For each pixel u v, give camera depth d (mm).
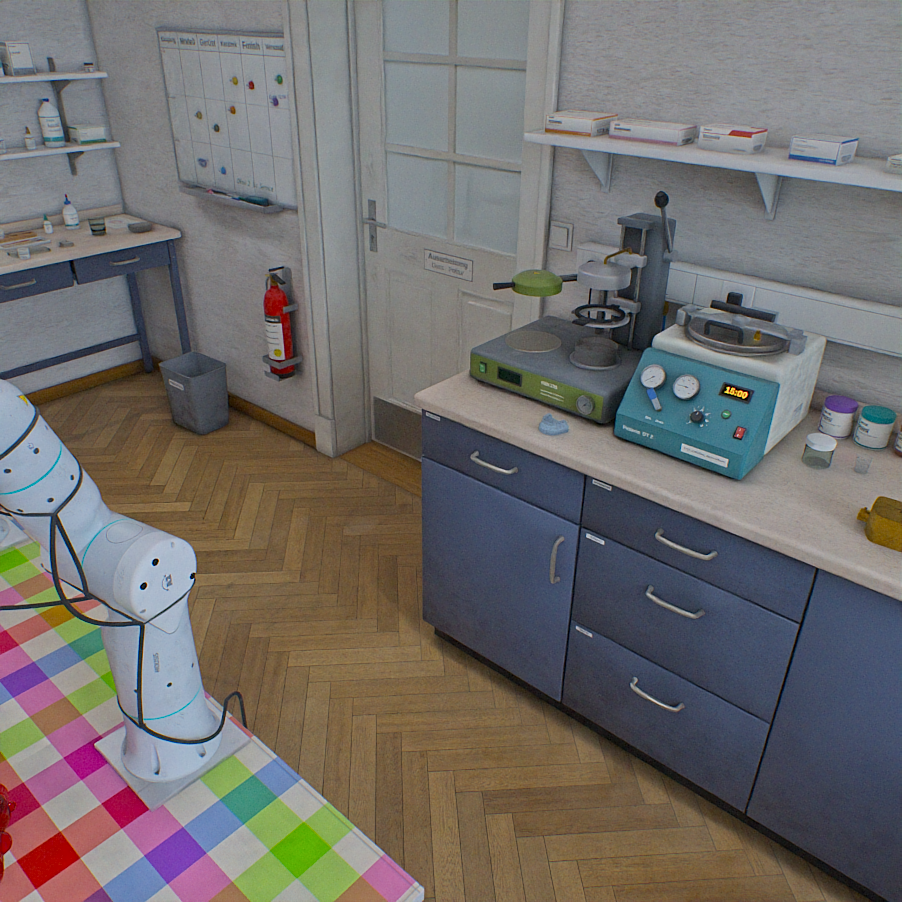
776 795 1856
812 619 1625
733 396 1759
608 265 1963
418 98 2894
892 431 1983
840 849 1792
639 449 1890
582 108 2246
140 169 3862
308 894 1112
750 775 1888
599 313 2242
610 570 1940
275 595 2795
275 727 2287
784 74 1881
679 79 2043
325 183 3086
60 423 3905
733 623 1759
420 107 2903
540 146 2359
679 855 1958
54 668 1481
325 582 2862
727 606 1753
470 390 2167
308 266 3267
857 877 1789
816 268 1994
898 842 1685
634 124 1980
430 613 2500
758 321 1911
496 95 2676
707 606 1789
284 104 3015
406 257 3201
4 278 3295
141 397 4173
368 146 3114
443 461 2196
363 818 2035
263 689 2412
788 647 1689
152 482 3439
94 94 3807
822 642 1629
